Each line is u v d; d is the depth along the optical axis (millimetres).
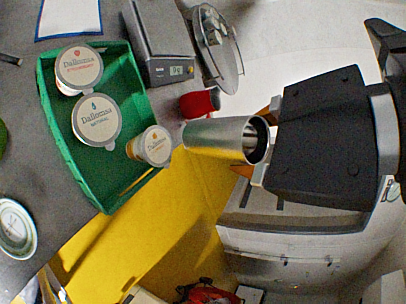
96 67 171
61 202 184
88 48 154
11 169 111
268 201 2473
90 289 698
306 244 1700
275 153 100
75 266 675
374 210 978
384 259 785
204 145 170
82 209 214
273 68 1024
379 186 876
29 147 143
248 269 2550
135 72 274
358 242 1228
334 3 458
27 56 109
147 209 1305
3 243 59
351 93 56
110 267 905
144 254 1204
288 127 99
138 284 1074
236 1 769
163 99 401
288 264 1935
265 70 1061
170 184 1581
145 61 304
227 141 139
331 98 70
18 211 108
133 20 258
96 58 168
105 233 941
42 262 122
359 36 497
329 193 59
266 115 140
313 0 553
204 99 415
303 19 703
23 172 131
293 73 969
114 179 271
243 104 1290
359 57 600
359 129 54
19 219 107
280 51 930
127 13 252
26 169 137
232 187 3003
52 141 179
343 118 64
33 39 106
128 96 304
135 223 1180
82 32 193
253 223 2093
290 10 709
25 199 128
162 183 1488
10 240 77
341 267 1557
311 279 1901
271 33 886
